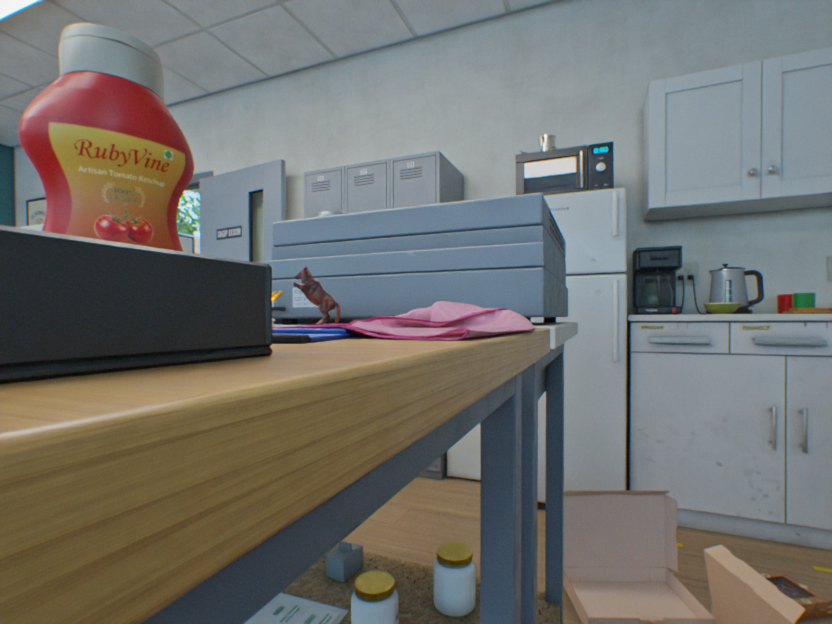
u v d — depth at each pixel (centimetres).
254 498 7.8
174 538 6.3
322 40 291.5
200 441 6.7
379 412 12.2
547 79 260.0
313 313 78.0
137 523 5.8
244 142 349.5
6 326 8.2
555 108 258.5
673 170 210.0
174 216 29.2
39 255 8.7
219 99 359.2
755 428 173.5
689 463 182.3
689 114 207.2
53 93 24.3
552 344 57.7
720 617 124.0
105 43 25.3
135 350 10.4
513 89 267.7
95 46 25.1
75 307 9.3
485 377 23.1
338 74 315.3
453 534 180.5
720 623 124.1
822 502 165.8
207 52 303.8
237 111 352.0
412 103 293.5
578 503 147.3
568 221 195.5
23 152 466.1
